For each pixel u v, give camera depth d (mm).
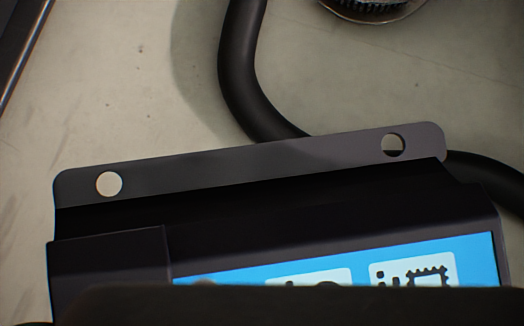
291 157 172
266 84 285
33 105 285
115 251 136
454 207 149
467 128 283
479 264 146
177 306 57
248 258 142
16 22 282
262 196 165
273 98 285
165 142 284
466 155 273
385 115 284
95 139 284
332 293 59
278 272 142
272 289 60
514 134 283
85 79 286
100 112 285
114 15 288
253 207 161
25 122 285
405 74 285
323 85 285
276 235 145
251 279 142
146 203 166
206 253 142
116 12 288
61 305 133
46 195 283
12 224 282
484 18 287
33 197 283
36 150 284
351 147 173
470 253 146
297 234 145
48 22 288
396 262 145
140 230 138
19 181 283
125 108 285
